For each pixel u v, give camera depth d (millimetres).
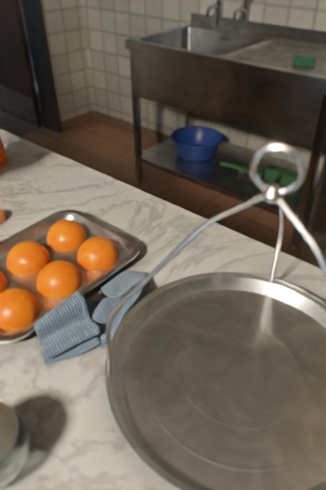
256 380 550
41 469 463
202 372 560
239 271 729
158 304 651
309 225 2104
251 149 2793
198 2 2562
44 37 3039
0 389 542
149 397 529
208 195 2701
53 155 1089
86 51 3375
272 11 2310
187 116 2964
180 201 2641
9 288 686
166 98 2294
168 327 622
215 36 2486
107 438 491
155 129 3308
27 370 566
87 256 717
